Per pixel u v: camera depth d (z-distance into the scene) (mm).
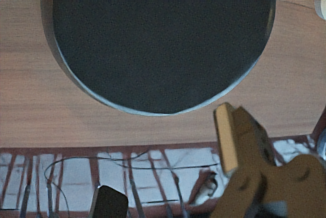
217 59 345
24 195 1803
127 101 346
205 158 2197
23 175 1827
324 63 519
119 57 310
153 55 320
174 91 356
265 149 92
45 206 2069
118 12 280
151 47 313
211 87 367
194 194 2450
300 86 536
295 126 606
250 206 69
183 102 370
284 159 2538
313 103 579
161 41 312
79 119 446
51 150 1766
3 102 391
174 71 339
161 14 294
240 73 367
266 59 474
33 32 347
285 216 77
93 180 2023
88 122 454
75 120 445
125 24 290
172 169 2170
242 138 95
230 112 108
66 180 1956
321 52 500
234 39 334
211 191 2309
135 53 313
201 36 321
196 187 2394
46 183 1931
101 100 337
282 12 427
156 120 488
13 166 1759
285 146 2418
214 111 111
